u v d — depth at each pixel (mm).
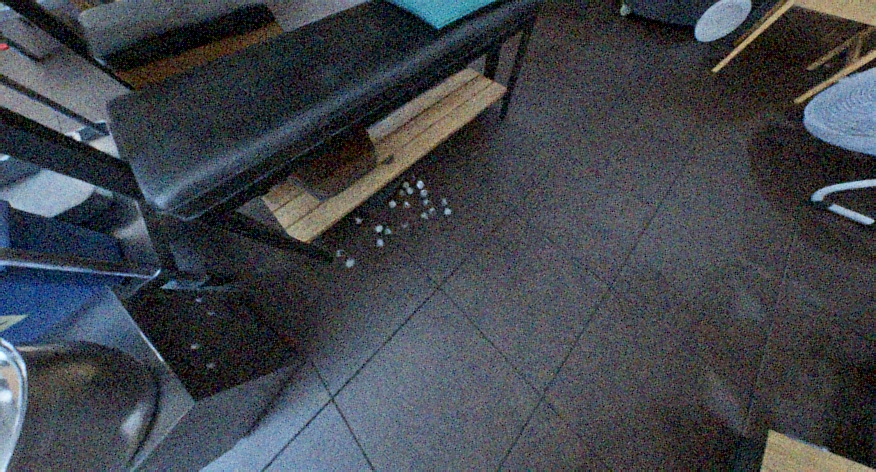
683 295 615
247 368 410
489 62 856
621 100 1016
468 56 496
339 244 685
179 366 334
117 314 355
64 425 208
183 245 682
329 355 548
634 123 943
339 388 517
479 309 598
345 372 531
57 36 522
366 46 418
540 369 535
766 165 835
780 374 531
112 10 526
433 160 845
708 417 493
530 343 560
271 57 398
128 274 409
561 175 812
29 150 264
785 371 533
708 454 465
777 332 573
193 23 506
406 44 418
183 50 514
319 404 503
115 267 390
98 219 516
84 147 305
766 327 578
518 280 634
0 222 349
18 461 183
